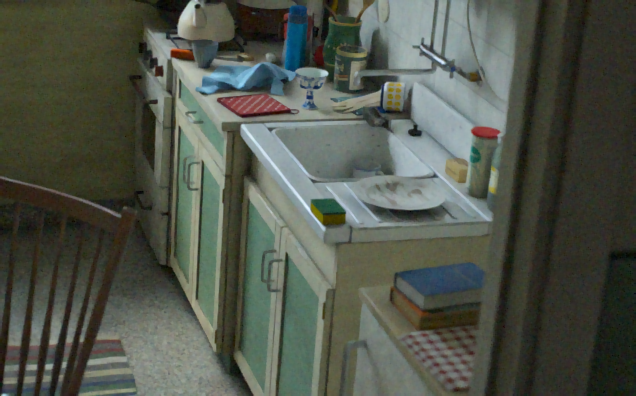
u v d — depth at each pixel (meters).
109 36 5.062
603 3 1.590
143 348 4.382
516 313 1.756
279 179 3.556
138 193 5.076
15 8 4.917
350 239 3.249
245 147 3.971
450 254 3.345
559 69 1.620
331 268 3.301
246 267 4.021
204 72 4.380
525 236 1.722
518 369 1.767
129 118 5.204
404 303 2.761
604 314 1.776
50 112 5.100
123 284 4.820
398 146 3.873
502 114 3.528
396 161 3.885
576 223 1.694
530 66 1.668
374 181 3.500
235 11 5.176
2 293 4.680
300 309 3.515
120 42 5.083
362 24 4.509
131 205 5.331
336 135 3.965
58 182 5.211
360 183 3.472
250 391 4.172
